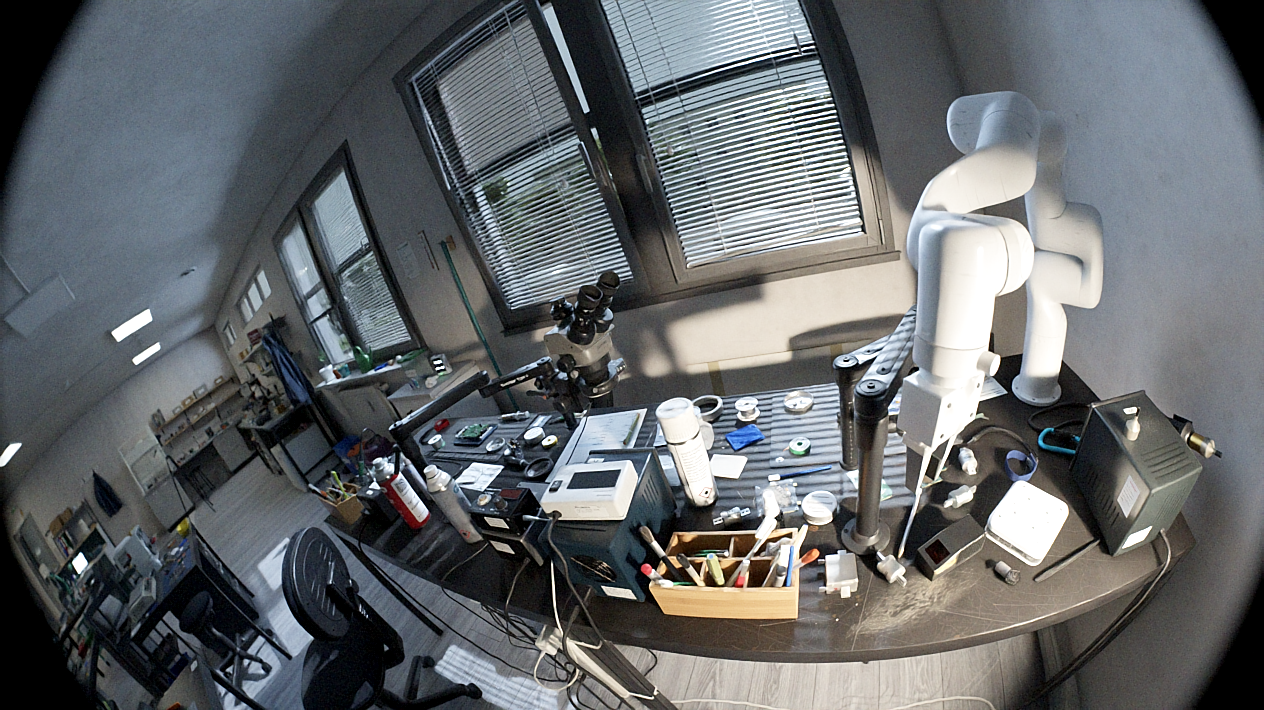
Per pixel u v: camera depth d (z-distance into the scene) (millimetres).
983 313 246
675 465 672
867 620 385
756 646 415
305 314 2665
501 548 669
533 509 672
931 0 708
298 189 2010
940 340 276
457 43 1150
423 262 1893
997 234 236
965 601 333
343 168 1757
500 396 2161
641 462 629
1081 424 434
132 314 1606
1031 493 377
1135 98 182
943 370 280
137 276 1297
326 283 2323
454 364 2052
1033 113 264
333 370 2555
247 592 1482
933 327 279
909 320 506
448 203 1557
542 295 1744
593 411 1186
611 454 676
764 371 1523
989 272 233
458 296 1916
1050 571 279
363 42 1204
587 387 855
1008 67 539
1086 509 311
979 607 314
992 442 535
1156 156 188
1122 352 400
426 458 1224
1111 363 442
